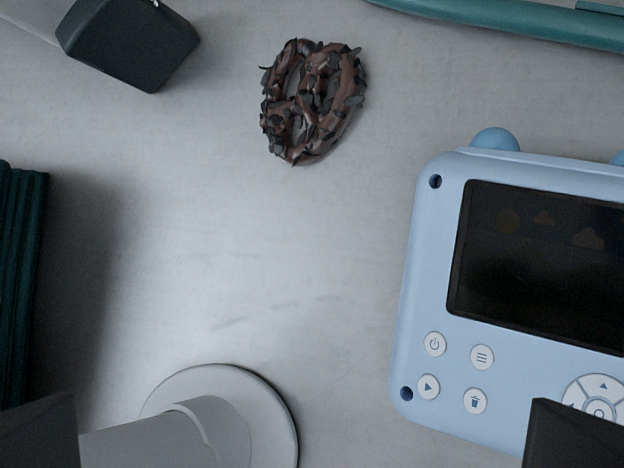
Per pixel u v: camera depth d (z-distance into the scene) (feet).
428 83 0.801
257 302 0.863
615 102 0.715
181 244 0.920
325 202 0.839
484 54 0.777
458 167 0.624
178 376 0.878
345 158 0.834
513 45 0.765
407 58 0.815
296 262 0.847
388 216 0.804
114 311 0.954
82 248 0.990
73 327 0.981
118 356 0.943
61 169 1.022
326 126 0.819
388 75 0.822
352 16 0.850
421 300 0.631
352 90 0.815
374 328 0.796
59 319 0.993
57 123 1.035
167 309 0.918
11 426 0.184
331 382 0.811
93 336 0.965
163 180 0.943
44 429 0.200
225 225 0.895
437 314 0.624
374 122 0.823
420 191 0.639
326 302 0.825
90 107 1.011
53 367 0.988
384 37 0.830
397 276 0.792
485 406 0.602
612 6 0.703
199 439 0.766
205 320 0.892
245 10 0.917
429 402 0.626
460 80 0.785
